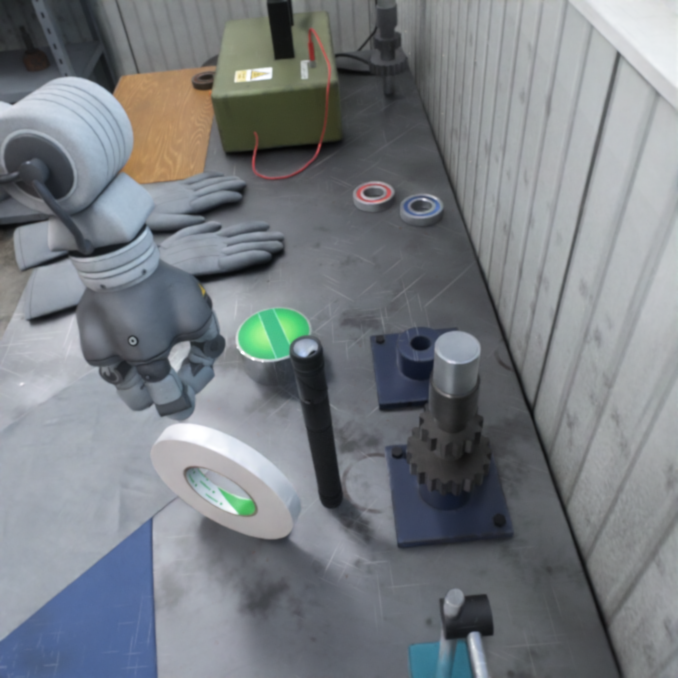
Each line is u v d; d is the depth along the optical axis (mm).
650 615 492
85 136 369
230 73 1192
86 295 457
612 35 447
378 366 794
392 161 1166
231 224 1064
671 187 400
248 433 751
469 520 637
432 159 1160
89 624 603
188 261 953
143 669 572
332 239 1011
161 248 994
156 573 636
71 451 752
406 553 630
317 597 606
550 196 627
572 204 571
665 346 428
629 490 508
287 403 779
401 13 1582
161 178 1187
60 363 861
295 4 2474
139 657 579
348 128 1271
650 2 469
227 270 959
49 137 362
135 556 651
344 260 970
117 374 524
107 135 392
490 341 825
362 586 610
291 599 607
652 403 455
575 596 587
